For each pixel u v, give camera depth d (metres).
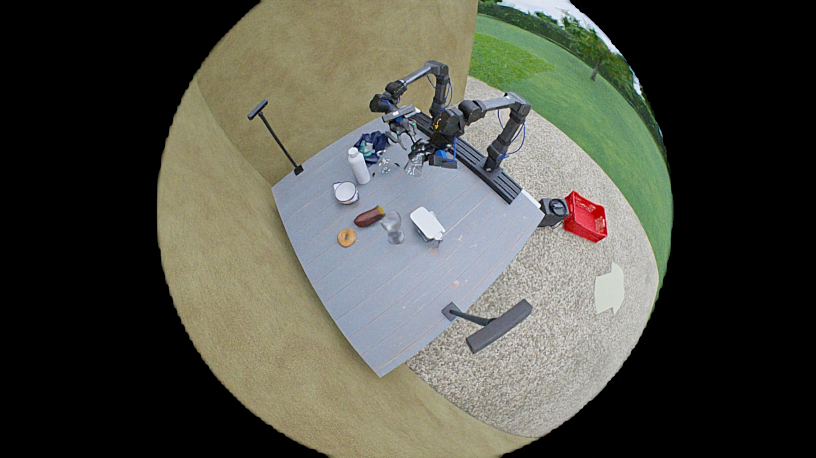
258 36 0.475
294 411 0.180
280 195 0.949
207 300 0.207
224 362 0.128
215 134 0.603
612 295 1.179
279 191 0.963
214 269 0.299
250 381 0.156
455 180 0.968
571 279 1.354
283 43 0.662
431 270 0.768
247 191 0.825
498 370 1.061
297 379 0.302
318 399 0.289
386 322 0.672
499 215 0.875
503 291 1.370
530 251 1.511
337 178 0.987
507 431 0.668
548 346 1.095
